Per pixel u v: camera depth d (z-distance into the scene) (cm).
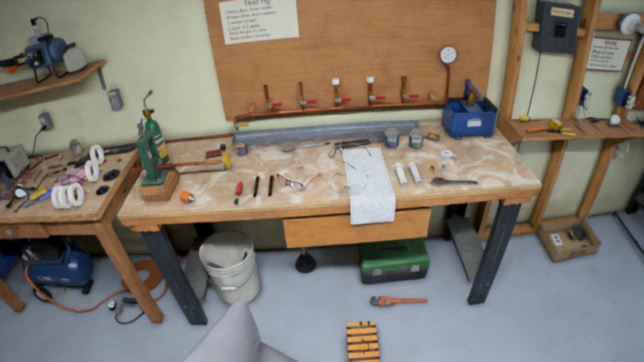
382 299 200.5
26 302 202.6
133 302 204.8
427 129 180.4
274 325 193.9
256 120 186.1
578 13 143.3
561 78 174.3
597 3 139.2
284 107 180.3
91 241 234.6
